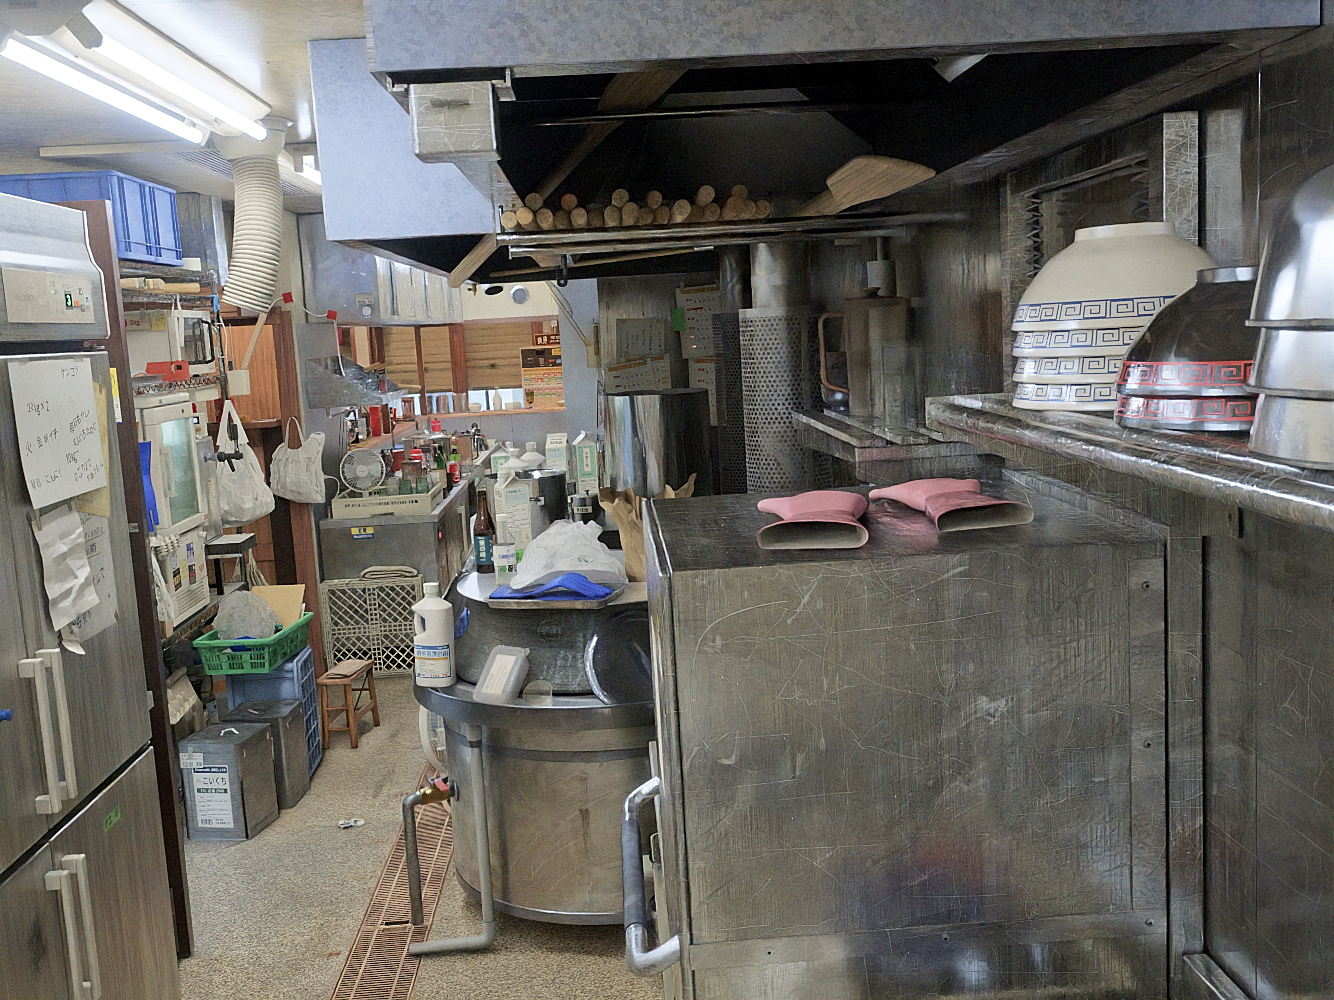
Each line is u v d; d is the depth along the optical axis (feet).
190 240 18.102
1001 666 4.740
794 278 10.628
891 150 9.177
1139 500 4.520
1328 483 2.315
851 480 11.653
